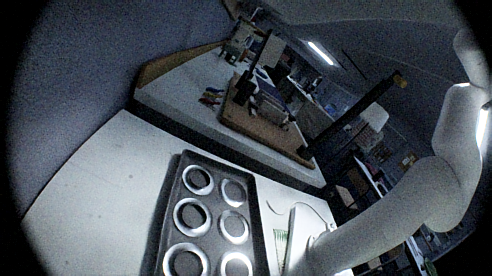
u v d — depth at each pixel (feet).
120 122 0.855
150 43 0.903
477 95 0.387
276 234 0.959
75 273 0.242
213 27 2.507
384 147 12.872
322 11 0.309
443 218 0.428
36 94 0.235
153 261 0.477
